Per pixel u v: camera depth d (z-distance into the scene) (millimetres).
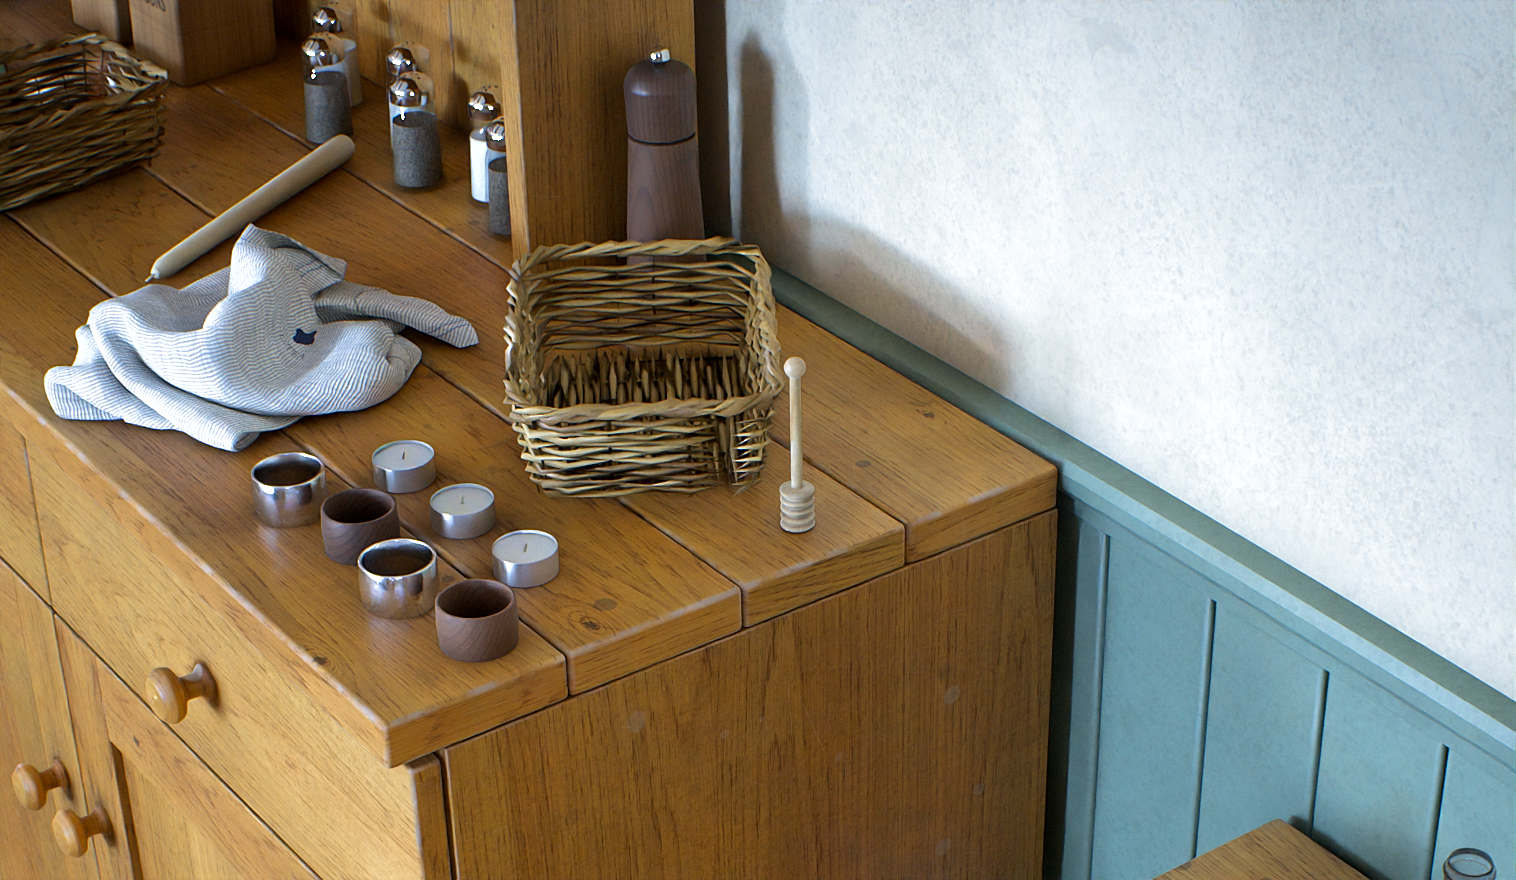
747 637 1708
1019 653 1856
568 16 1877
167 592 1833
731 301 1908
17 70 2241
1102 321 1748
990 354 1854
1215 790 1816
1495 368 1489
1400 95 1469
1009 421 1836
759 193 2004
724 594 1682
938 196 1836
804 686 1755
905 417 1847
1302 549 1674
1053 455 1804
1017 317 1816
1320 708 1704
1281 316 1613
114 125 2155
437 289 2013
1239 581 1695
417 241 2079
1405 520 1592
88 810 2152
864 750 1814
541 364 1876
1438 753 1629
